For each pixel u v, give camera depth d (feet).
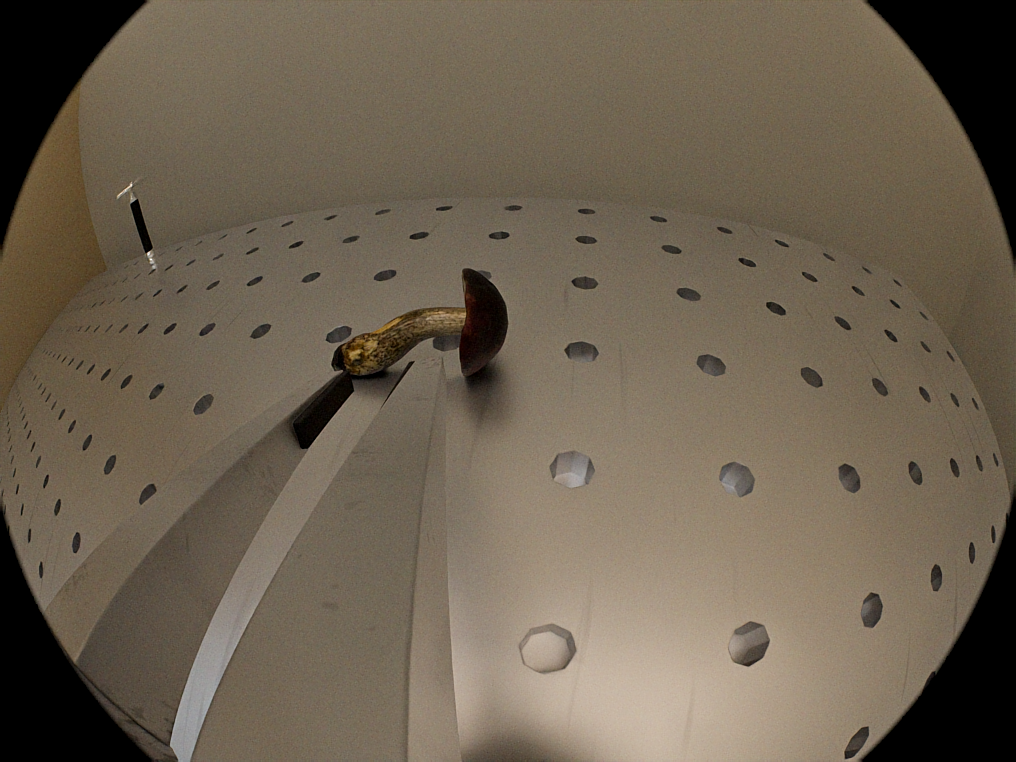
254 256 0.811
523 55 0.857
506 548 0.302
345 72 0.919
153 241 1.476
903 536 0.224
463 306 0.557
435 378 0.262
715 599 0.248
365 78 0.939
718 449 0.356
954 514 0.198
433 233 0.766
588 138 1.022
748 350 0.464
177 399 0.447
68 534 0.231
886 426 0.340
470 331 0.376
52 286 1.055
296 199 1.288
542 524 0.317
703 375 0.434
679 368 0.445
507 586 0.278
